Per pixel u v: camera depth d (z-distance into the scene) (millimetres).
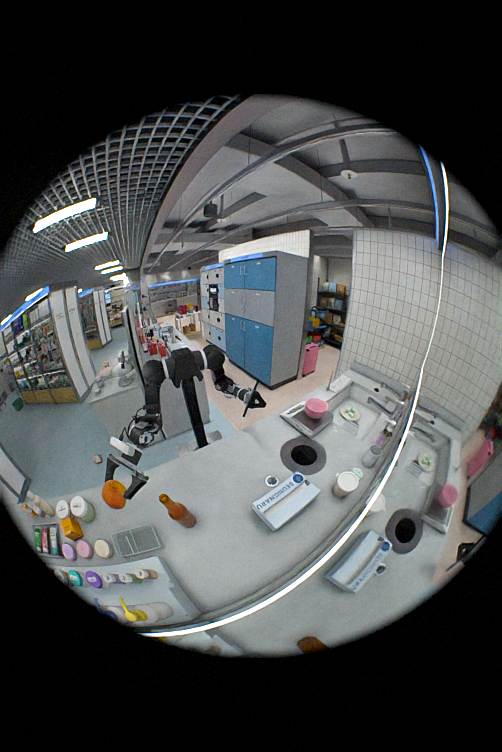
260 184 1356
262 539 391
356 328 1263
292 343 2558
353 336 1309
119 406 1309
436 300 649
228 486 568
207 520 440
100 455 1367
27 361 1304
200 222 4020
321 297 4311
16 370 1269
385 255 827
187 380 827
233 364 3449
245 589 228
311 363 3013
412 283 755
